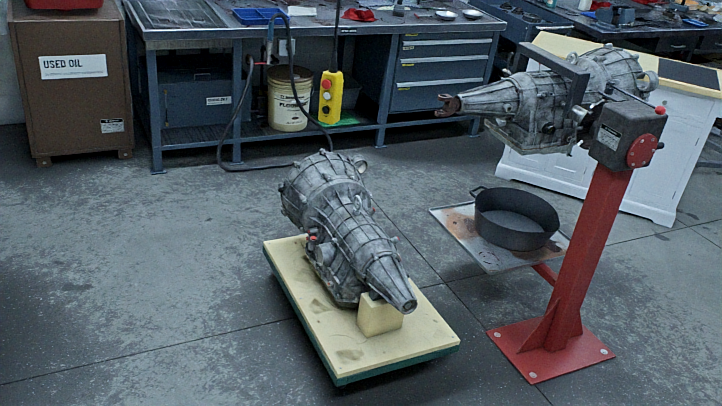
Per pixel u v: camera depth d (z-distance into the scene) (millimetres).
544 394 2620
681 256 3662
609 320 3084
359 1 4419
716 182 4581
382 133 4413
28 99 3488
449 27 4153
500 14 4693
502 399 2571
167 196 3605
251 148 4231
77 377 2428
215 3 3979
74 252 3079
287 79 3905
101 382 2420
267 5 4075
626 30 4618
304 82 3948
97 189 3587
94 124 3719
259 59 4669
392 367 2444
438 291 3131
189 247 3215
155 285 2936
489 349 2815
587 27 4609
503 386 2633
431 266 3307
